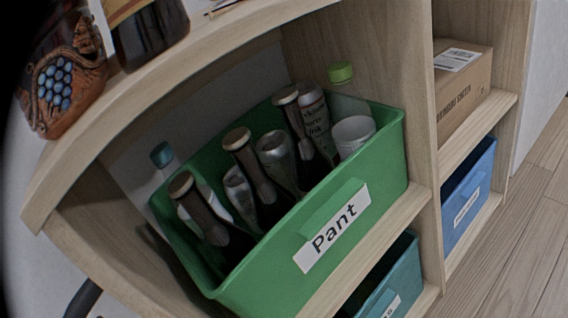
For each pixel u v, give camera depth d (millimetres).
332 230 386
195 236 427
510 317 836
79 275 222
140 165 311
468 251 973
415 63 360
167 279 230
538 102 962
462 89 587
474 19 651
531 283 902
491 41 675
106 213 158
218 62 354
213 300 382
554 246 985
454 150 599
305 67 468
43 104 51
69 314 141
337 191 356
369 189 428
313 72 468
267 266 301
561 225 1038
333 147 514
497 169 975
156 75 106
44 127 58
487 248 981
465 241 925
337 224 391
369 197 434
